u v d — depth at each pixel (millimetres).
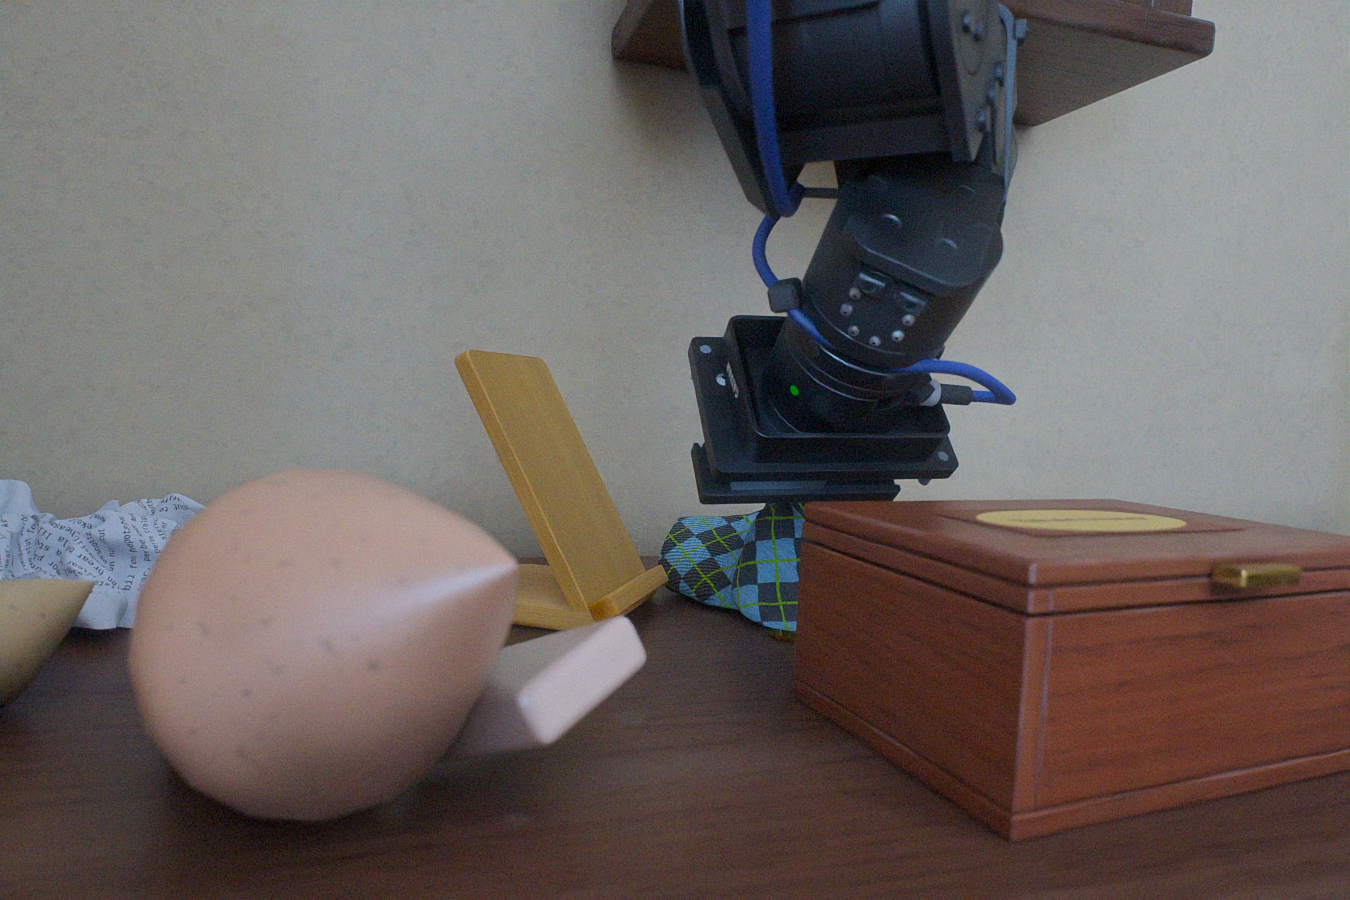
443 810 212
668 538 459
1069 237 644
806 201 579
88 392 466
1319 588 247
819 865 195
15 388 456
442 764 237
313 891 176
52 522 353
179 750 174
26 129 448
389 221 503
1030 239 634
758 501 352
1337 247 723
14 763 226
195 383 480
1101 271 655
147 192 466
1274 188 698
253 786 177
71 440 465
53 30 448
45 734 245
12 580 263
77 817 201
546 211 529
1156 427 683
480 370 377
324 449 503
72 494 467
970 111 236
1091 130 641
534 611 371
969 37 228
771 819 215
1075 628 210
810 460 338
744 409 330
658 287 554
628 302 549
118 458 472
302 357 495
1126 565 215
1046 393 649
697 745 258
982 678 218
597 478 439
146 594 180
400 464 516
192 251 475
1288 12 687
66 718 256
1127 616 217
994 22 257
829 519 283
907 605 245
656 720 276
